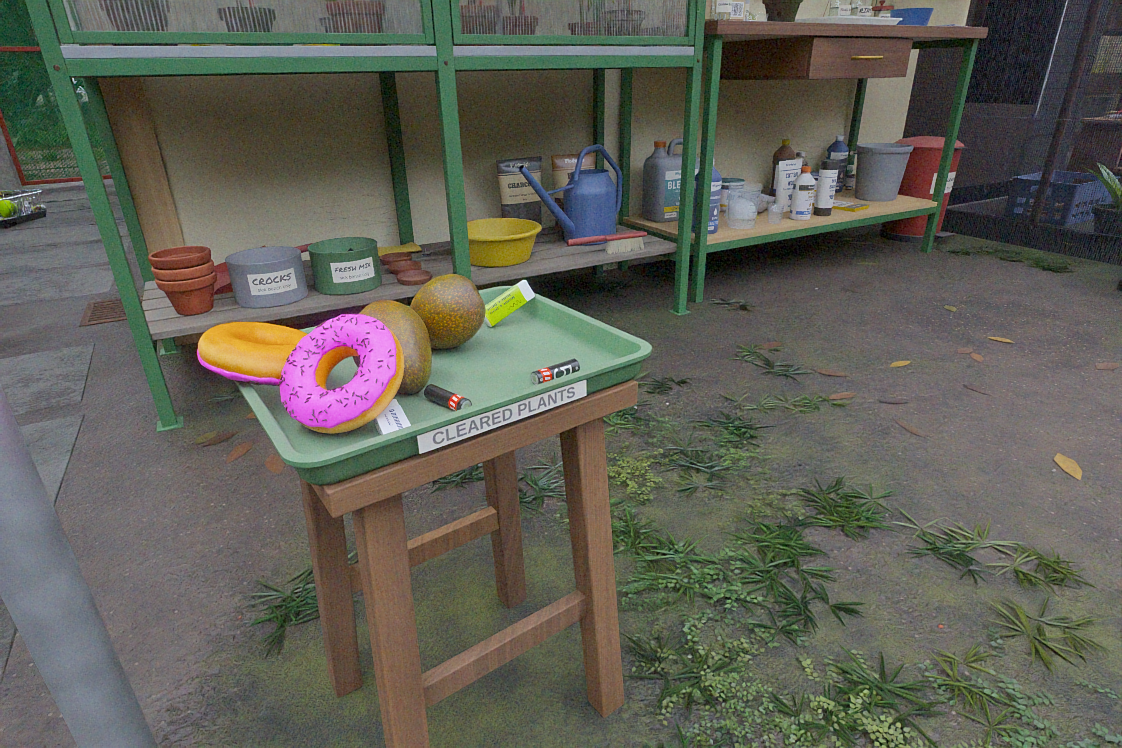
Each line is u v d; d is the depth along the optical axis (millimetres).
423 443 489
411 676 587
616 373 596
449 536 831
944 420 1439
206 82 1733
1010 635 892
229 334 558
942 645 880
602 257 1928
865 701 802
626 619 931
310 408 504
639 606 942
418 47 1435
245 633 919
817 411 1486
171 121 1727
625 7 1644
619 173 2141
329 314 2119
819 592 973
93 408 1564
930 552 1048
